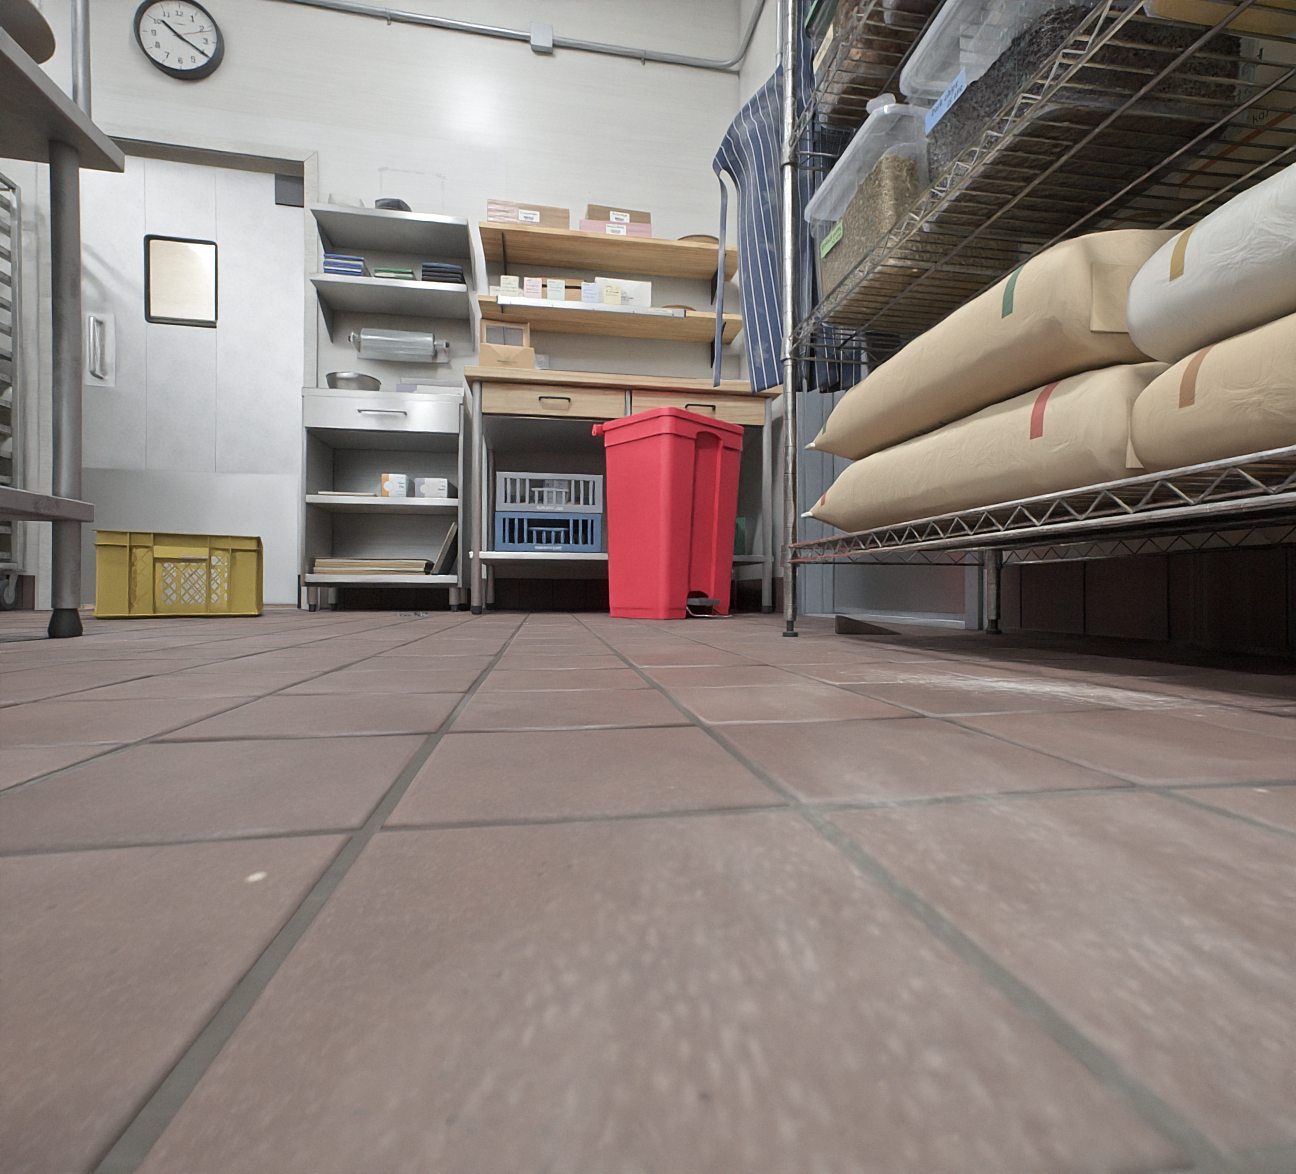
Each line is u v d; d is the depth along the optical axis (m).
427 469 3.017
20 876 0.188
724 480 2.167
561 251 3.012
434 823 0.232
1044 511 0.684
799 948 0.149
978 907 0.170
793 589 1.220
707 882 0.183
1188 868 0.196
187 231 2.942
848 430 1.042
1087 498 0.590
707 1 3.303
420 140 3.056
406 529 2.998
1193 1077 0.112
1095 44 0.539
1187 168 0.812
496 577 3.097
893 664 0.750
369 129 3.018
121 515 2.883
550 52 3.157
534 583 3.116
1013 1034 0.120
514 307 2.875
